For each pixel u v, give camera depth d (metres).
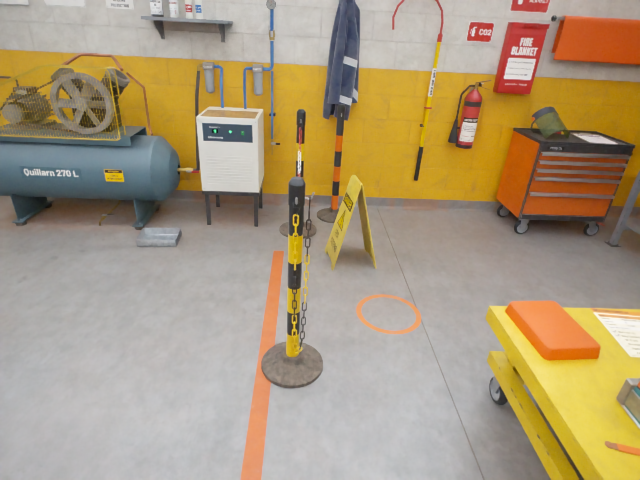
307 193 3.789
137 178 2.989
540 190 3.267
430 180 3.764
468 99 3.340
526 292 2.693
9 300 2.352
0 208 3.441
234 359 2.026
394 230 3.437
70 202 3.622
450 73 3.350
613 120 3.560
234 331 2.210
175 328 2.208
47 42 3.168
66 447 1.571
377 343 2.181
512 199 3.488
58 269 2.662
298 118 2.916
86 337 2.113
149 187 3.032
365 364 2.039
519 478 1.549
